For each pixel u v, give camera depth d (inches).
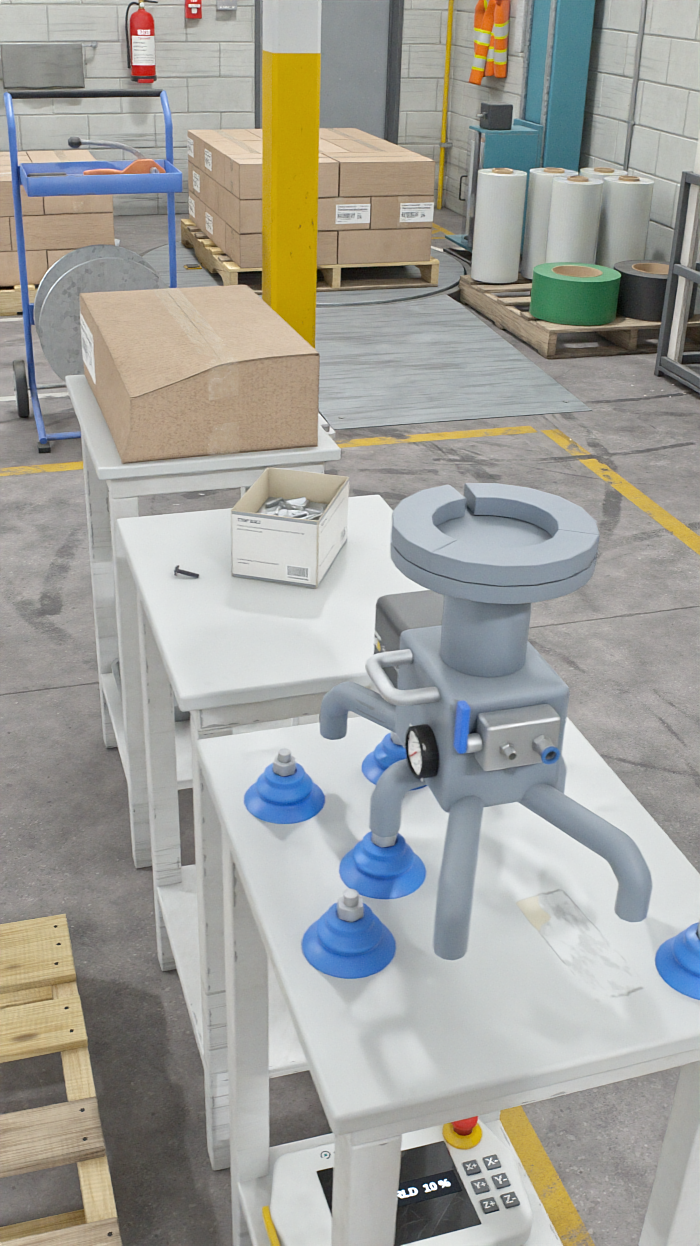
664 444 170.60
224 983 60.59
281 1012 67.79
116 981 79.12
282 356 74.49
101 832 92.49
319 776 46.81
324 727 45.68
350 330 208.91
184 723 92.90
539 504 38.27
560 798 38.54
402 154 229.87
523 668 38.58
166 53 291.26
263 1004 53.24
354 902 37.81
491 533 37.88
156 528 66.27
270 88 148.74
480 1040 35.54
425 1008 36.59
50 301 157.71
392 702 37.52
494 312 222.66
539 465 161.97
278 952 38.49
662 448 169.16
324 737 45.88
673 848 43.55
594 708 109.81
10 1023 69.23
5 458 158.97
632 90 231.64
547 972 38.03
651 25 224.31
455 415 177.95
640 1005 36.89
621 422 178.17
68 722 105.44
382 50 310.93
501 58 279.58
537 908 40.61
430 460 162.38
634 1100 71.79
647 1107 71.36
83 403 84.02
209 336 77.78
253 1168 58.01
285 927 39.50
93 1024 75.84
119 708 94.45
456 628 37.75
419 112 315.34
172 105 297.05
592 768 47.76
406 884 41.21
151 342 77.14
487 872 42.16
